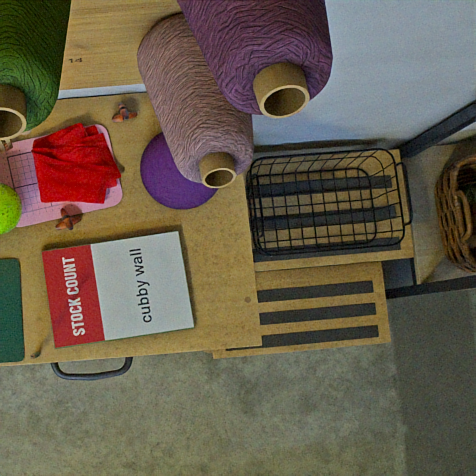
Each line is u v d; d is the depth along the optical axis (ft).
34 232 3.906
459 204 5.235
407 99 4.491
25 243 3.899
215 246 3.862
